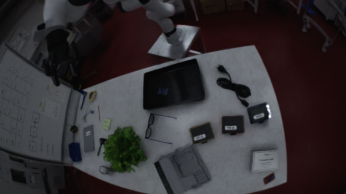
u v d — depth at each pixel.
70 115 0.921
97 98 0.926
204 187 0.451
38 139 0.523
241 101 0.534
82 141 0.821
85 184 1.477
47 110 0.672
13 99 0.342
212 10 1.841
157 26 2.266
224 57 0.663
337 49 0.635
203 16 1.946
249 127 0.486
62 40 0.241
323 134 0.619
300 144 0.768
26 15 1.030
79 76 2.796
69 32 2.384
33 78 0.551
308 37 1.049
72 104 0.966
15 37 0.897
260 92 0.521
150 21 2.454
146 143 0.632
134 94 0.788
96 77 2.371
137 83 0.815
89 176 1.513
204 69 0.679
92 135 0.784
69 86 0.954
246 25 1.563
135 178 0.570
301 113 0.877
